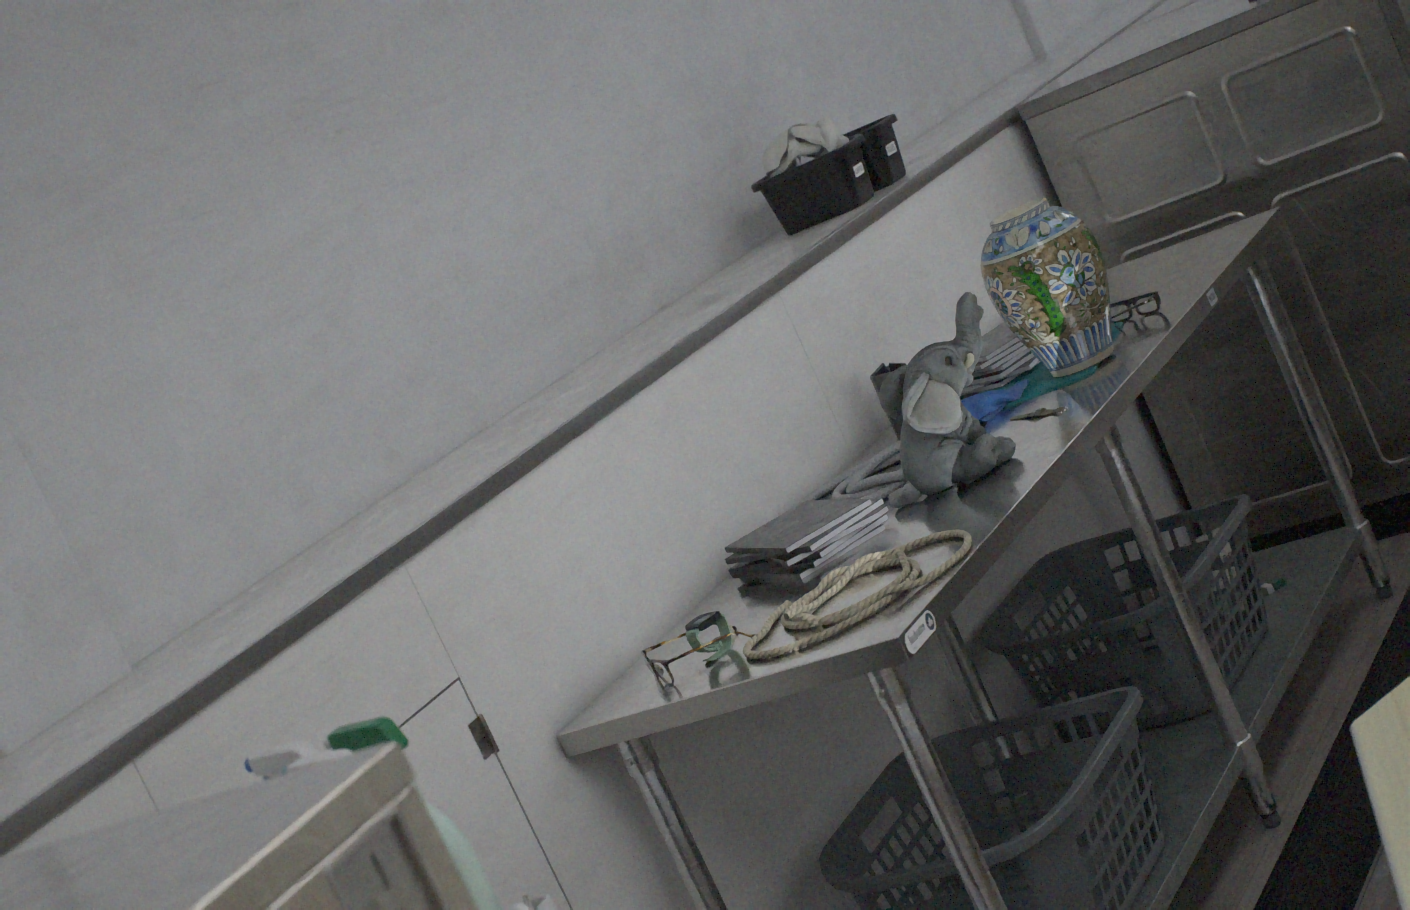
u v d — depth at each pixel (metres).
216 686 2.990
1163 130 5.339
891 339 4.722
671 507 3.933
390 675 3.267
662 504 3.914
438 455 4.045
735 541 3.953
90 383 3.452
